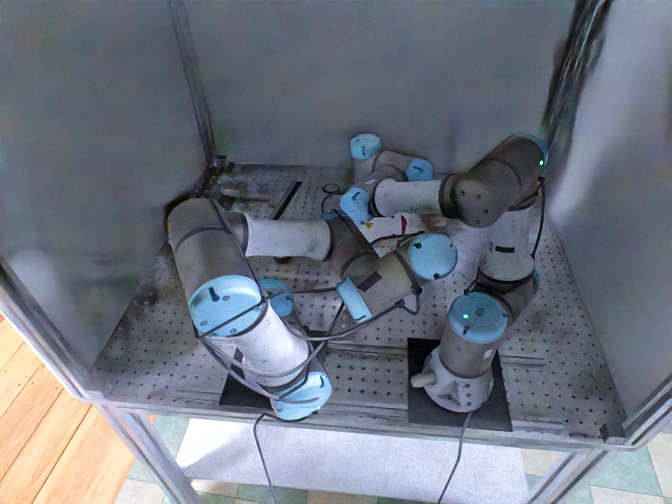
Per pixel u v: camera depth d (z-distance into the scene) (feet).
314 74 3.967
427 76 3.890
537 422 2.596
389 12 3.565
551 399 2.761
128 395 2.770
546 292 3.396
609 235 3.016
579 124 3.581
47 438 5.166
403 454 4.288
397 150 4.421
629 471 4.924
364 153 2.733
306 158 4.580
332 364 2.935
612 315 2.914
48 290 2.462
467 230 3.673
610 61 3.154
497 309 2.301
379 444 4.356
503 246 2.331
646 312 2.560
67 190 2.562
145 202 3.439
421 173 2.554
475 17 3.534
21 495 4.726
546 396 2.775
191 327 3.147
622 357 2.770
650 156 2.618
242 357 2.870
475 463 4.229
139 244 3.391
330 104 4.150
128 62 3.088
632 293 2.708
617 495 4.746
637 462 4.994
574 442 2.569
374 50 3.778
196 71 4.007
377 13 3.578
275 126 4.359
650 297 2.532
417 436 2.776
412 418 2.579
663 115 2.522
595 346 3.044
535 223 3.987
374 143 2.698
